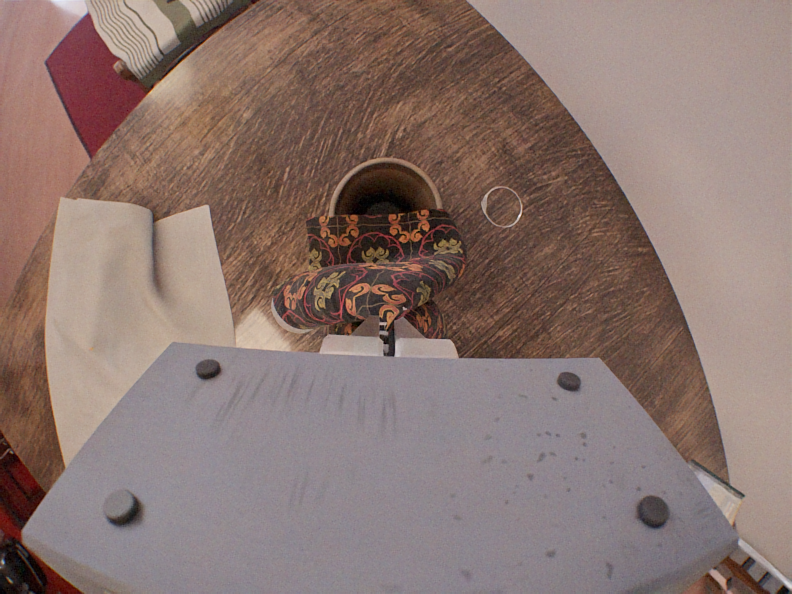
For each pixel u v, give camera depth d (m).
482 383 0.074
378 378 0.074
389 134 0.412
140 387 0.061
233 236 0.416
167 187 0.400
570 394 0.071
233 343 0.432
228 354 0.077
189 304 0.419
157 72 0.733
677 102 0.250
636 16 0.213
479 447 0.057
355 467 0.052
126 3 0.629
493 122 0.416
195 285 0.419
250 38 0.379
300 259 0.425
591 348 0.466
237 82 0.388
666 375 0.485
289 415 0.061
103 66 1.070
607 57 0.287
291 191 0.414
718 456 0.532
